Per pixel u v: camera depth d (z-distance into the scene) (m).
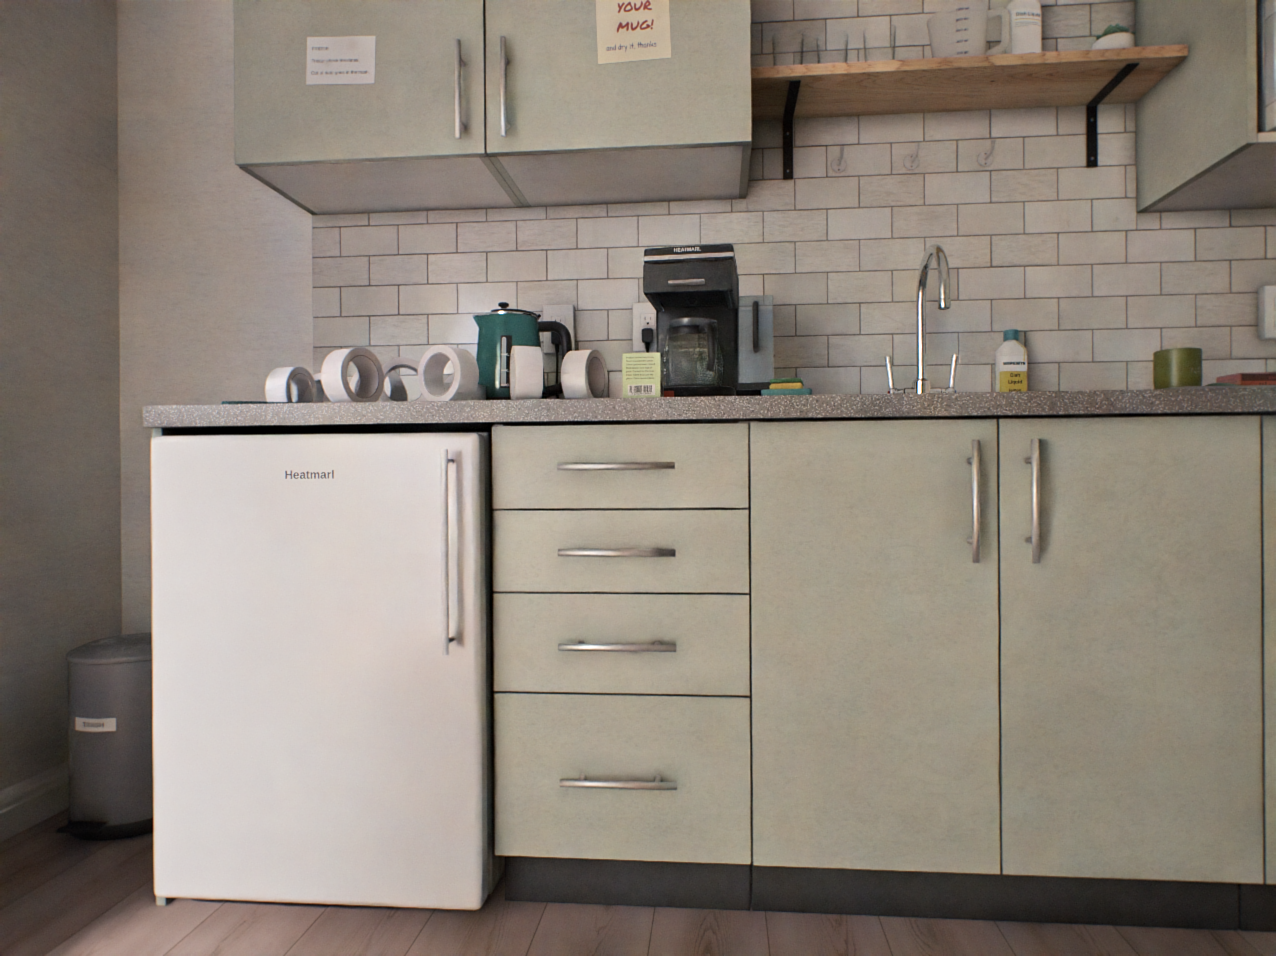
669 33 1.641
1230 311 1.857
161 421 1.445
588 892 1.467
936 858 1.348
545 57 1.665
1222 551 1.307
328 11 1.707
